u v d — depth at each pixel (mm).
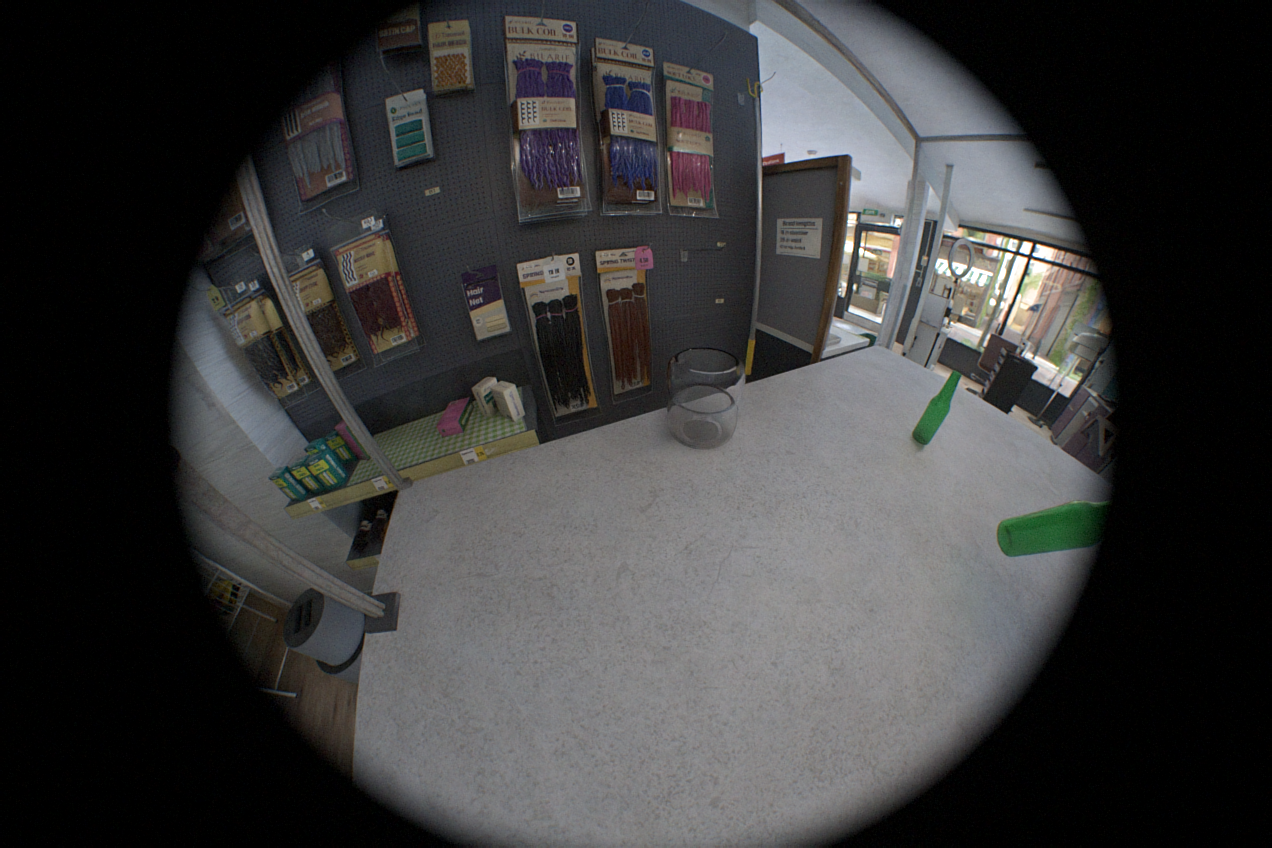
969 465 340
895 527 289
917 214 1270
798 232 730
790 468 428
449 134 324
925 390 620
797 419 542
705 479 428
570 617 252
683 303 888
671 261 783
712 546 327
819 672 166
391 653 166
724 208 731
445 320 592
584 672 197
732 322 1022
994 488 273
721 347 1070
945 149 687
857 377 699
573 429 985
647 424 559
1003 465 308
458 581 274
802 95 797
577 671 197
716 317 977
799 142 1456
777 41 364
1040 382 1292
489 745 114
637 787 96
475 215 515
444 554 306
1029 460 287
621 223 654
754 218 789
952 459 367
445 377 673
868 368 756
